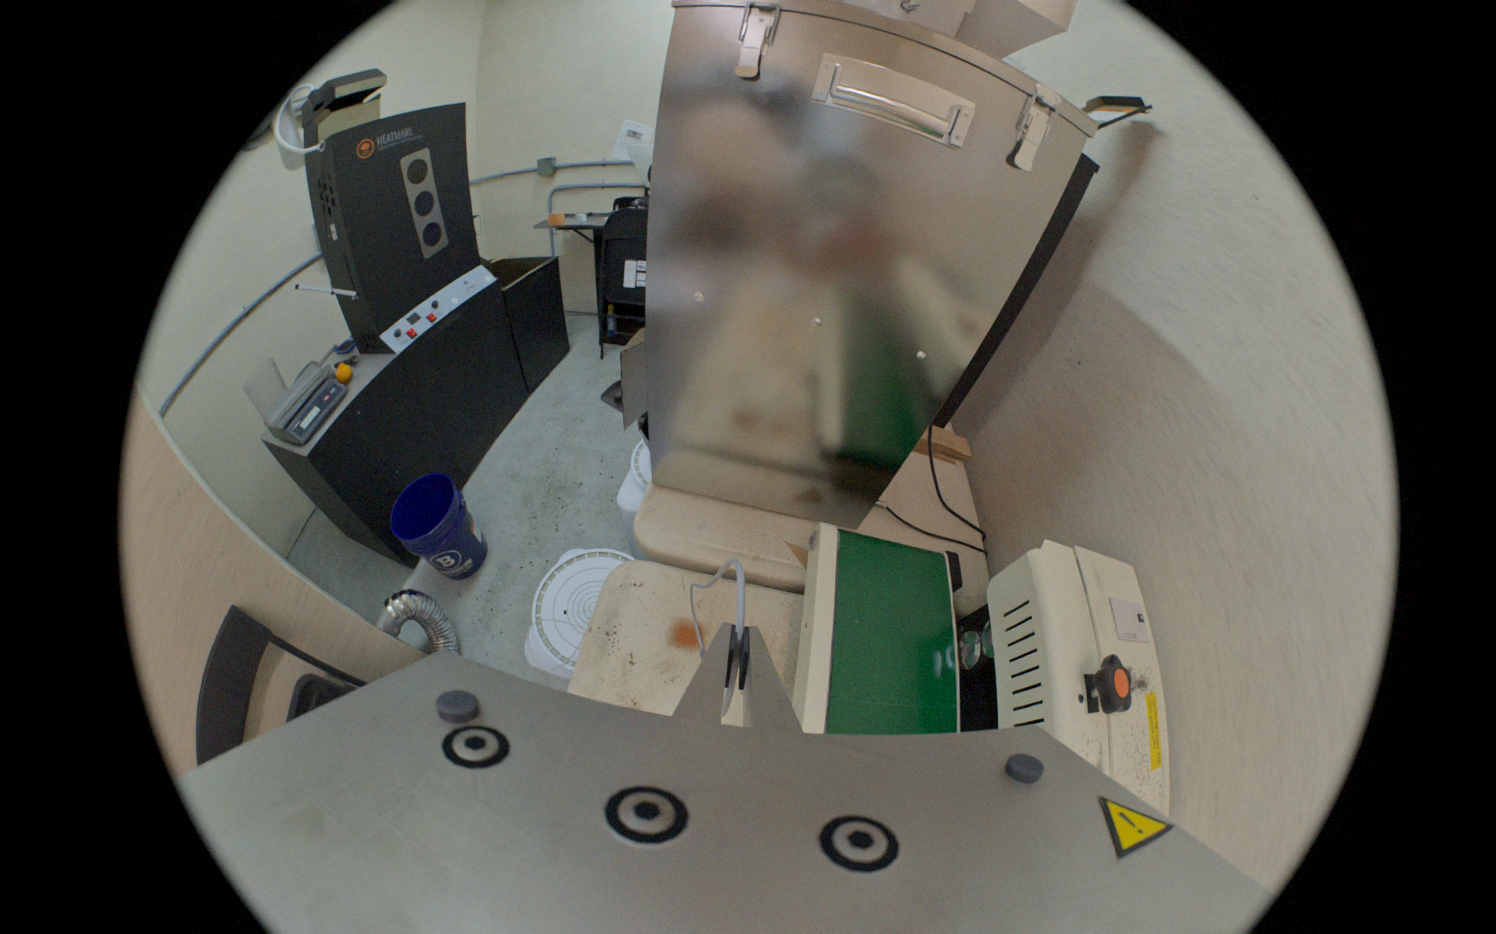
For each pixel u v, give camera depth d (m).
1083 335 0.415
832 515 0.541
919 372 0.329
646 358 0.363
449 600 1.175
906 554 0.428
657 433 0.454
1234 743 0.101
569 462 1.660
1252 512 0.143
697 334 0.334
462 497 1.108
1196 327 0.195
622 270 1.757
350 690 0.496
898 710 0.321
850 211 0.218
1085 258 0.378
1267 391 0.109
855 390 0.362
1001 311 0.495
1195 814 0.104
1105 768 0.168
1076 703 0.198
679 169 0.201
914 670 0.347
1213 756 0.119
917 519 0.619
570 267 2.139
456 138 0.566
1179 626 0.221
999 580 0.316
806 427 0.414
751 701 0.096
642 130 1.317
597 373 2.067
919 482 0.674
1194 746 0.148
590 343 2.246
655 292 0.299
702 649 0.429
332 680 0.508
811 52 0.111
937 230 0.214
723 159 0.193
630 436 1.818
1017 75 0.080
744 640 0.145
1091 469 0.403
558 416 1.816
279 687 0.312
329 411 0.636
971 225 0.202
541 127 1.195
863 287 0.271
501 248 1.945
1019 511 0.561
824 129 0.165
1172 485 0.259
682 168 0.201
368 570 1.115
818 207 0.220
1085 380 0.418
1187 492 0.235
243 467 0.571
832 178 0.198
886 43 0.093
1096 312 0.377
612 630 0.426
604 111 1.180
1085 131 0.092
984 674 0.375
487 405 1.490
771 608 0.483
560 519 1.486
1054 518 0.471
